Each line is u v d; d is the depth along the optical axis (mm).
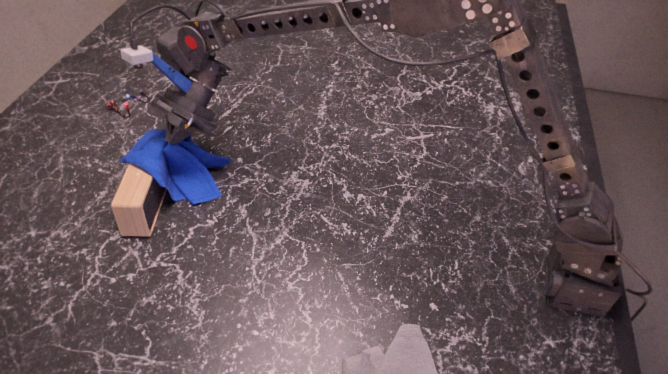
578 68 1274
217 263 842
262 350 735
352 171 999
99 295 797
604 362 723
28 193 952
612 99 2417
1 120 1107
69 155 1027
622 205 1930
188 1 1511
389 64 1272
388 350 725
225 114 1124
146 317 770
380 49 1322
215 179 981
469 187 970
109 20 1429
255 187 967
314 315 776
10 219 906
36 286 807
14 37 1202
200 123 905
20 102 1154
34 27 1259
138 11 1467
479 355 731
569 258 727
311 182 977
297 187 967
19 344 736
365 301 793
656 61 2293
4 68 1189
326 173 995
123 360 721
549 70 1260
